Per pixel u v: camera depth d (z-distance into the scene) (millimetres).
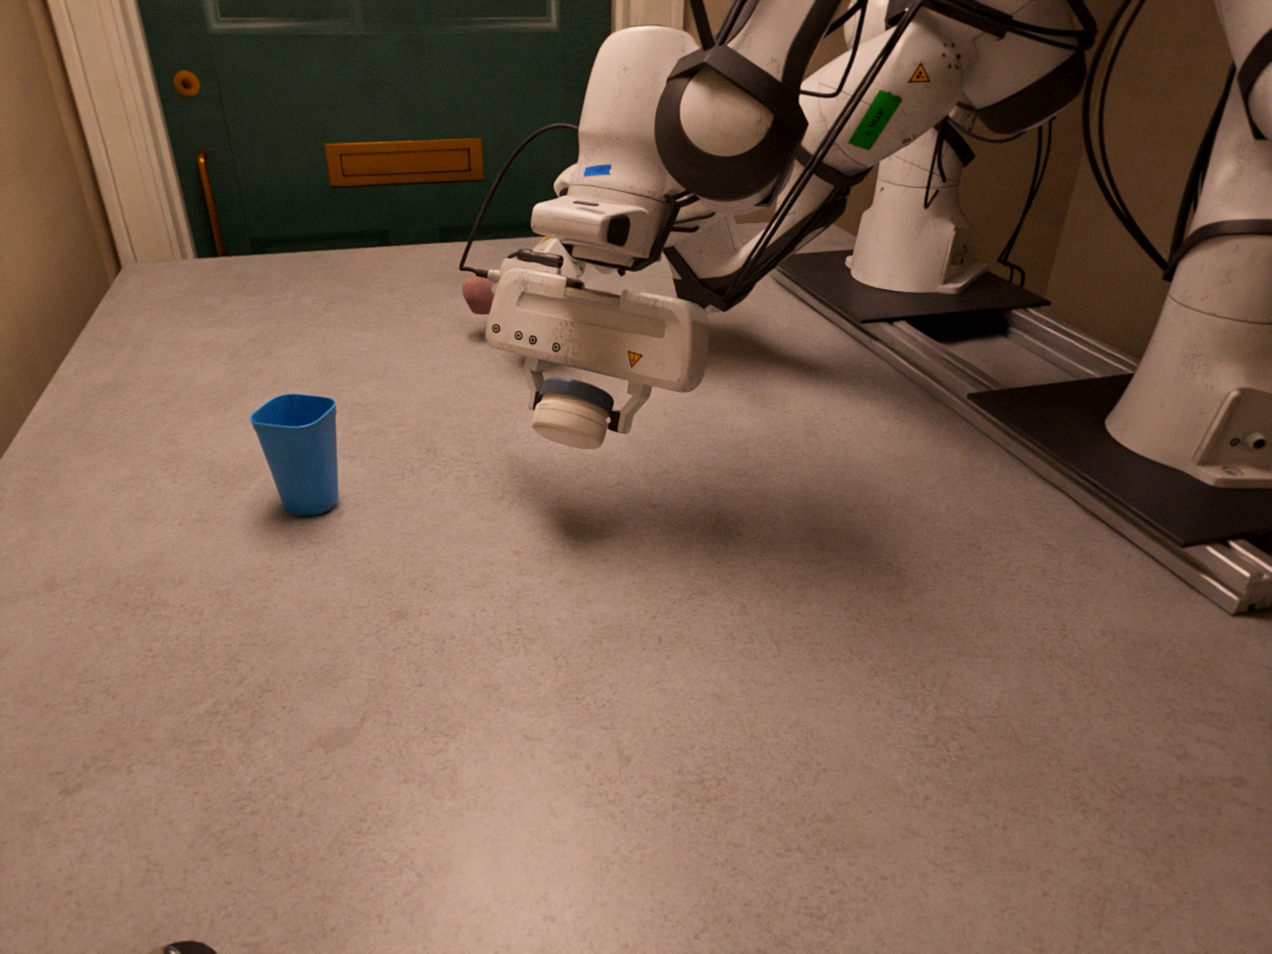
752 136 598
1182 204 838
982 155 1998
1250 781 569
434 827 530
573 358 757
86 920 477
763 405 1033
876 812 544
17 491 849
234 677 637
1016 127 856
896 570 759
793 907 489
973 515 835
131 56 1466
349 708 612
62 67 1448
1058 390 970
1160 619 707
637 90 688
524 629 686
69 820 531
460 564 758
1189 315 790
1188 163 1812
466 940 470
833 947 469
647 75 687
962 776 569
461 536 794
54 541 779
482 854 515
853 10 617
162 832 525
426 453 924
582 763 573
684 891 496
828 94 675
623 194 702
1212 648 678
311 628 684
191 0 1526
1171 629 697
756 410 1022
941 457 931
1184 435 812
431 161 1767
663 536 798
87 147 1512
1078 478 861
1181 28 1788
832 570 757
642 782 561
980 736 598
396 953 463
